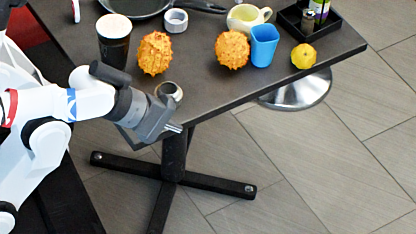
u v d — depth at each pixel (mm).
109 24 2514
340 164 3347
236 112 3505
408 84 3551
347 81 3572
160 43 2509
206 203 3276
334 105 3506
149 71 2566
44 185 3108
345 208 3237
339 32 2675
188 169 3364
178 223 3233
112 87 2284
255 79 2584
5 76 2479
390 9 3788
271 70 2600
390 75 3581
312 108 3501
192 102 2545
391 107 3489
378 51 3658
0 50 2568
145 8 2754
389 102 3503
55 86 2252
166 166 3242
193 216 3247
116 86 2307
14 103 2211
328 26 2643
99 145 3443
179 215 3252
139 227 3231
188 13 2741
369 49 3664
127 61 2641
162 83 2529
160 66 2546
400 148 3375
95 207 3286
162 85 2533
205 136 3446
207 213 3252
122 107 2287
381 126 3439
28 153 2775
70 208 3050
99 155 3359
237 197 3285
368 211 3225
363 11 3786
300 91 3505
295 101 3489
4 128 3509
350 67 3612
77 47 2681
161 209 3225
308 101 3490
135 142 2475
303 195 3277
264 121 3475
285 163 3360
